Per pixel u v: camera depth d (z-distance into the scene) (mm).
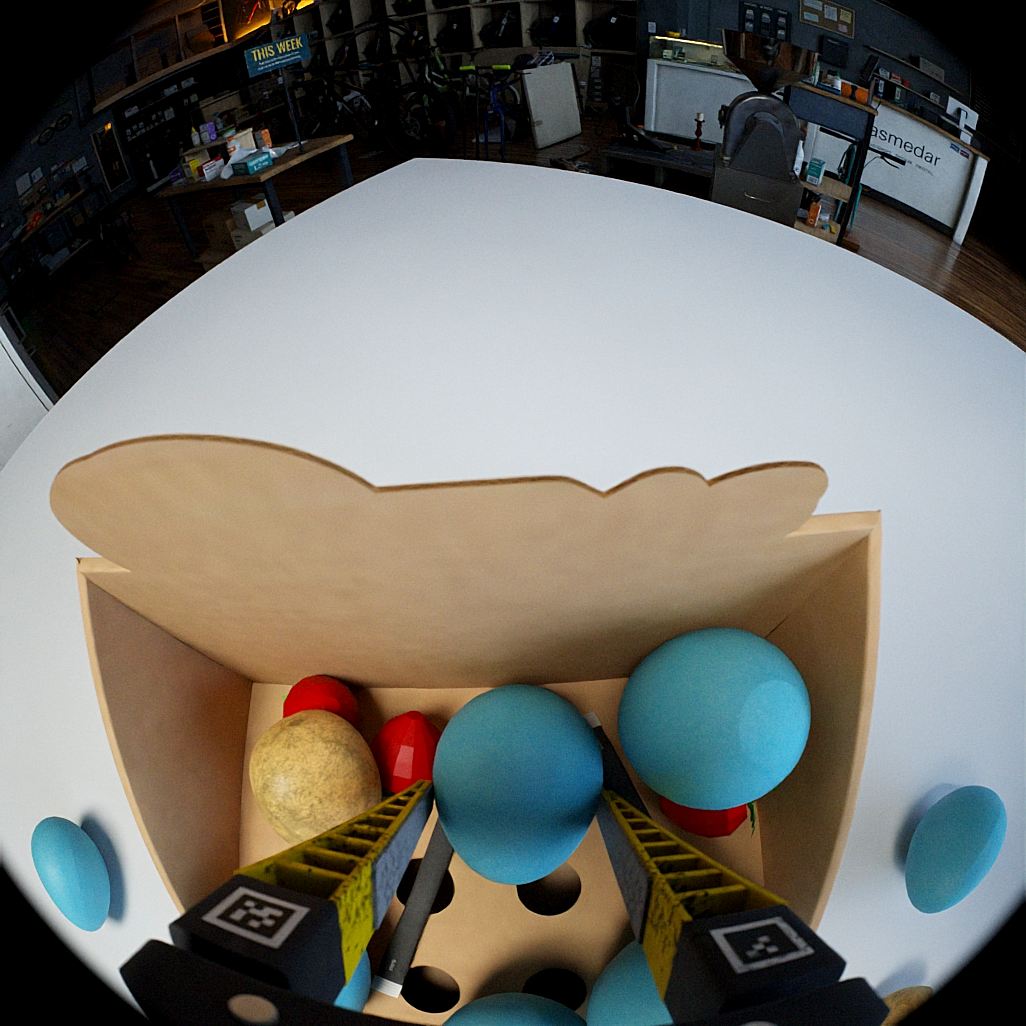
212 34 4449
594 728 184
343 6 3670
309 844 79
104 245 2516
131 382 414
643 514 91
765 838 150
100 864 145
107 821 176
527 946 138
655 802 169
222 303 483
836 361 364
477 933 141
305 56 1158
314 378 376
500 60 3742
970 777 169
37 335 2433
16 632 246
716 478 84
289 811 115
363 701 198
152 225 3404
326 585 112
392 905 148
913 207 2577
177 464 71
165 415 372
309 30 4259
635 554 104
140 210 4199
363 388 363
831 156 2718
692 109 3052
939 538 260
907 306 429
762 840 152
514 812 117
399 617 130
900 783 180
